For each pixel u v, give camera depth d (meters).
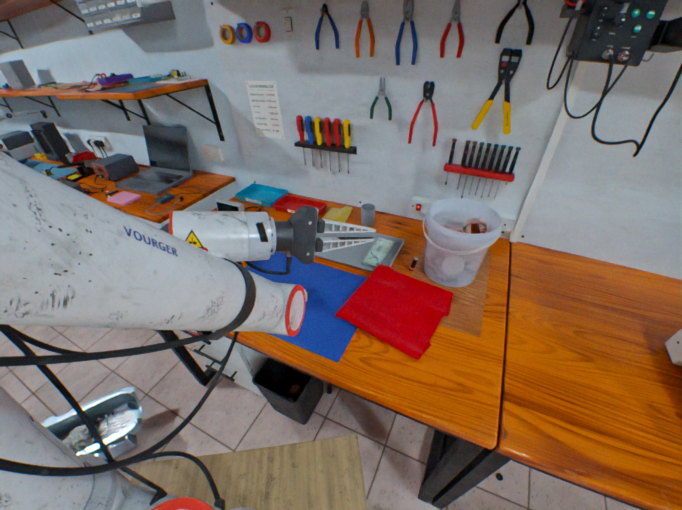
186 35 1.047
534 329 0.709
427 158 0.957
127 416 1.189
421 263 0.914
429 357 0.655
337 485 0.463
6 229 0.095
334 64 0.889
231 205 1.046
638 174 0.729
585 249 0.916
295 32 0.854
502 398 0.583
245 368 1.120
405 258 0.936
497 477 1.086
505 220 0.940
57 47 1.374
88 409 1.132
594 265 0.897
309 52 0.896
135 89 0.953
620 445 0.497
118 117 1.523
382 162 1.035
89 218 0.131
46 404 1.315
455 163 0.928
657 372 0.605
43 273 0.110
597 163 0.758
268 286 0.350
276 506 0.440
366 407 1.323
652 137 0.669
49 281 0.114
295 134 1.111
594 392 0.578
